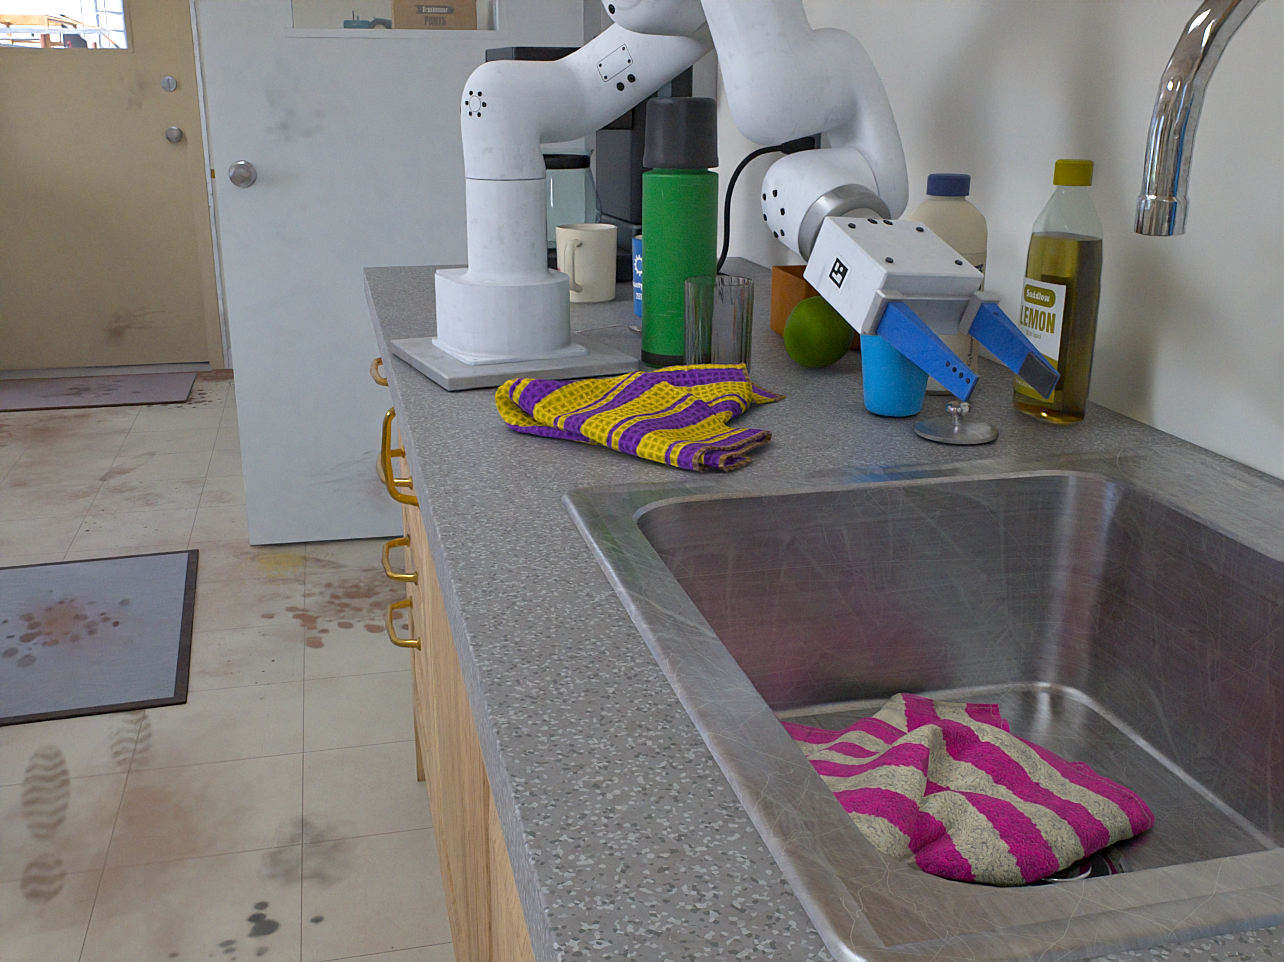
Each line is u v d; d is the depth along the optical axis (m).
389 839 2.085
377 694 2.577
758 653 0.930
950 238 1.140
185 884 1.966
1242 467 0.971
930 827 0.755
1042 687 0.987
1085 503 0.952
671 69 1.238
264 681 2.630
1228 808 0.822
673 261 1.252
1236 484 0.922
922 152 1.466
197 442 4.357
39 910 1.903
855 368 1.300
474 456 0.990
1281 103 0.918
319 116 3.081
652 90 1.265
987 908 0.447
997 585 0.965
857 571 0.934
